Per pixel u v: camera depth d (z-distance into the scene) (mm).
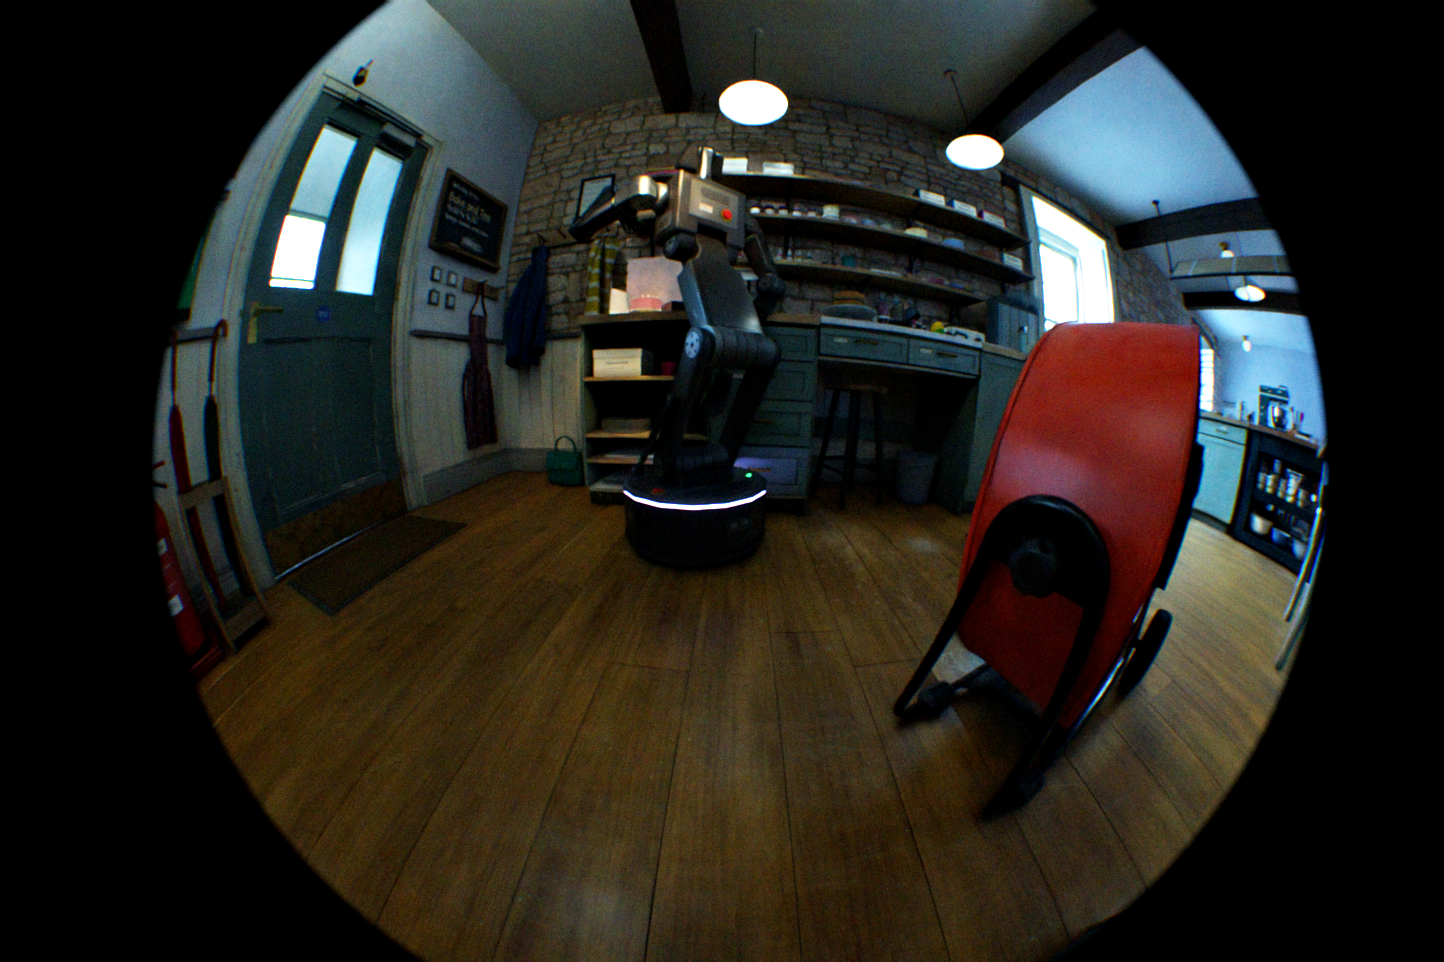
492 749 351
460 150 958
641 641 706
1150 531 144
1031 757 192
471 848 164
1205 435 1008
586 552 1101
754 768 411
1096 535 183
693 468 1112
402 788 191
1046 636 240
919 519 1502
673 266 1734
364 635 456
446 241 1181
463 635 599
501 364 1935
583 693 531
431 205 969
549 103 1304
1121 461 184
